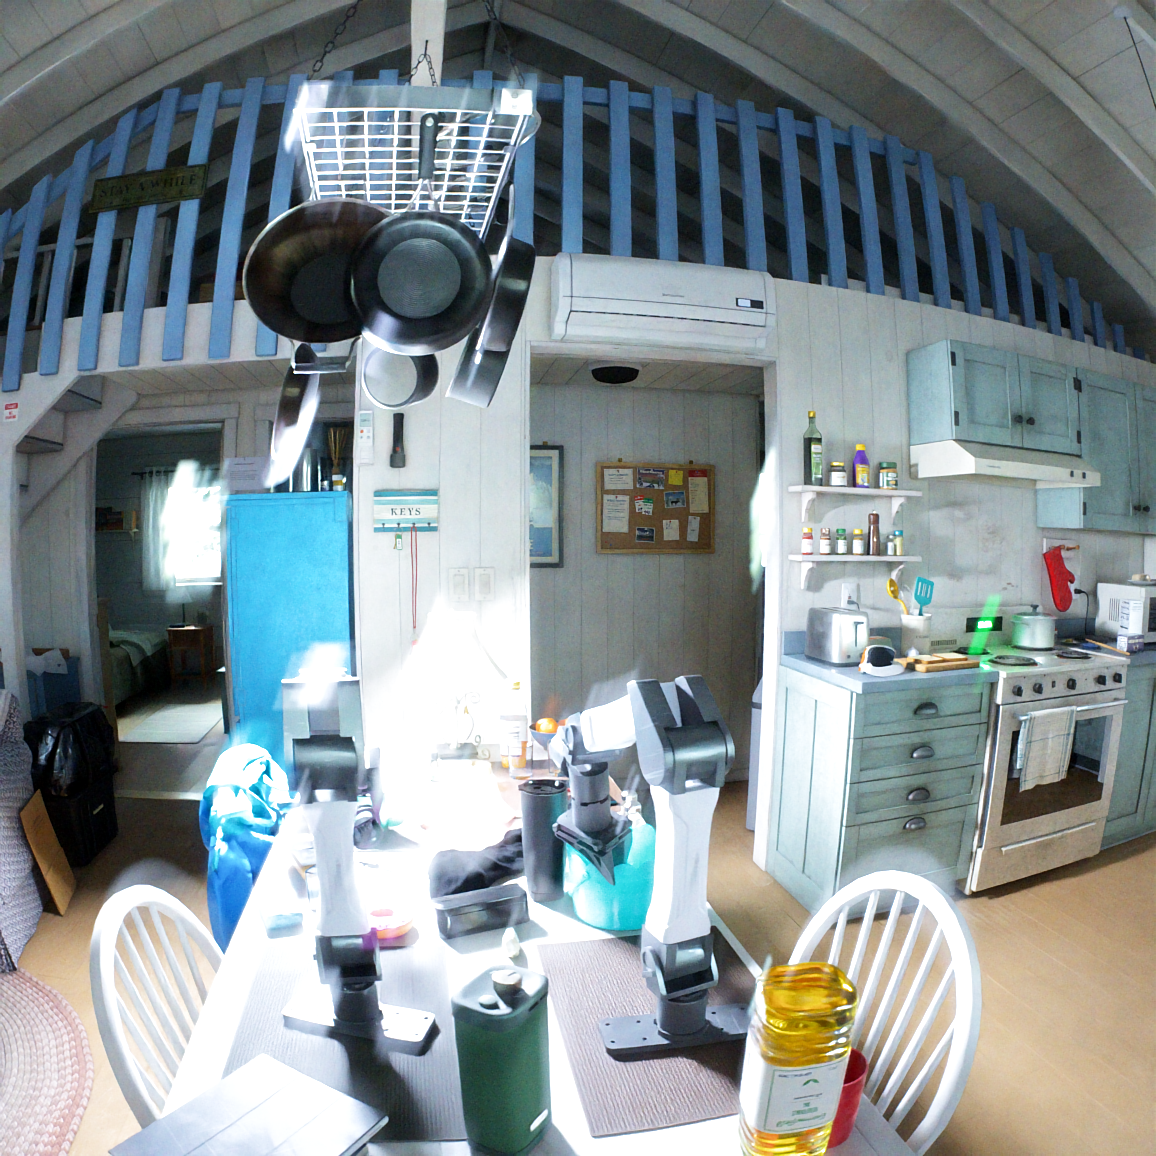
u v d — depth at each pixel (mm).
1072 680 2541
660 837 883
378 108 1086
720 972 1037
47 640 3489
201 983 1027
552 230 6925
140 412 3492
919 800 2491
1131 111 2394
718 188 3169
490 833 1610
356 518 2641
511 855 1443
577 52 3903
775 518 2973
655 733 844
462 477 2704
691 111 3153
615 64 3949
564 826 1149
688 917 865
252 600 2596
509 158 1348
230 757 1572
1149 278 3361
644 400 4028
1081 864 2756
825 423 2957
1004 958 2147
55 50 2178
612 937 1162
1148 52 2000
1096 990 1829
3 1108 1192
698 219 5437
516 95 1129
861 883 1108
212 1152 554
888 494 2904
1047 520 3133
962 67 2826
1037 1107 1384
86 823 2770
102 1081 1444
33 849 2226
